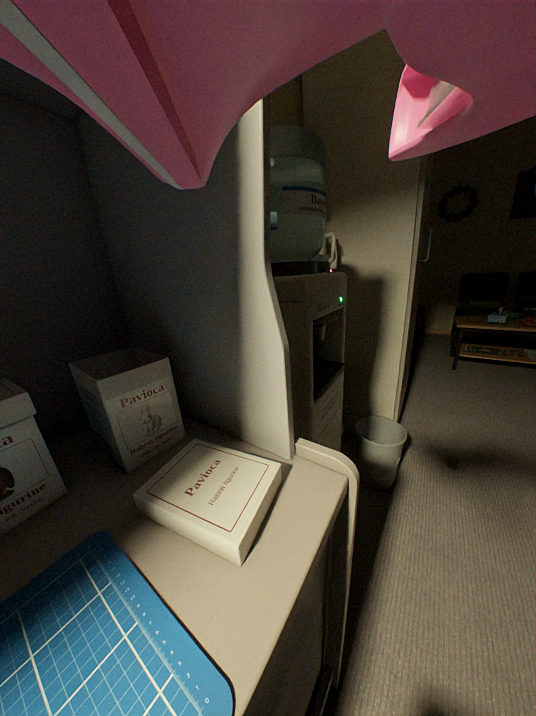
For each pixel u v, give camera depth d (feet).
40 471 0.950
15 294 1.240
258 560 0.745
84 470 1.174
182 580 0.705
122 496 1.012
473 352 6.907
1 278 1.189
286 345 0.990
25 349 1.301
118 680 0.510
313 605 1.140
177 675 0.514
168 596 0.668
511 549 2.490
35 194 1.250
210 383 1.329
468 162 8.593
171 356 1.486
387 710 1.593
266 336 0.993
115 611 0.632
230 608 0.634
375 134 3.024
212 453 1.097
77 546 0.807
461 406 5.188
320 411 2.321
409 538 2.715
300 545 0.779
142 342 1.658
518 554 2.436
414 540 2.689
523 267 8.591
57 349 1.421
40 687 0.500
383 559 2.536
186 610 0.635
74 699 0.483
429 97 0.183
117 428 1.064
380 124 2.962
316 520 0.856
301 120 3.537
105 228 1.492
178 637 0.577
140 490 0.921
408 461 3.830
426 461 3.797
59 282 1.388
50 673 0.521
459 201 9.079
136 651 0.555
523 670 1.682
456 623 1.992
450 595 2.183
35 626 0.604
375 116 2.964
